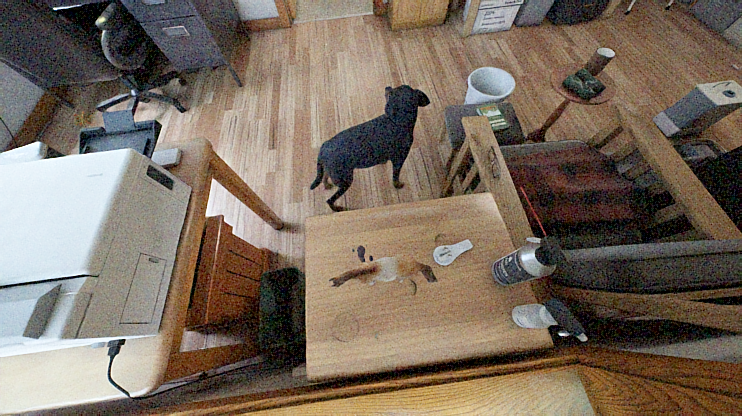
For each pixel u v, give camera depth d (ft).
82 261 1.448
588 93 3.607
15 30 3.889
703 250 1.714
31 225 1.572
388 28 7.731
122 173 1.742
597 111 5.801
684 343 1.730
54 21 4.005
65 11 5.781
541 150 3.668
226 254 3.235
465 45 7.159
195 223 2.344
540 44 7.014
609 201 3.011
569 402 1.488
